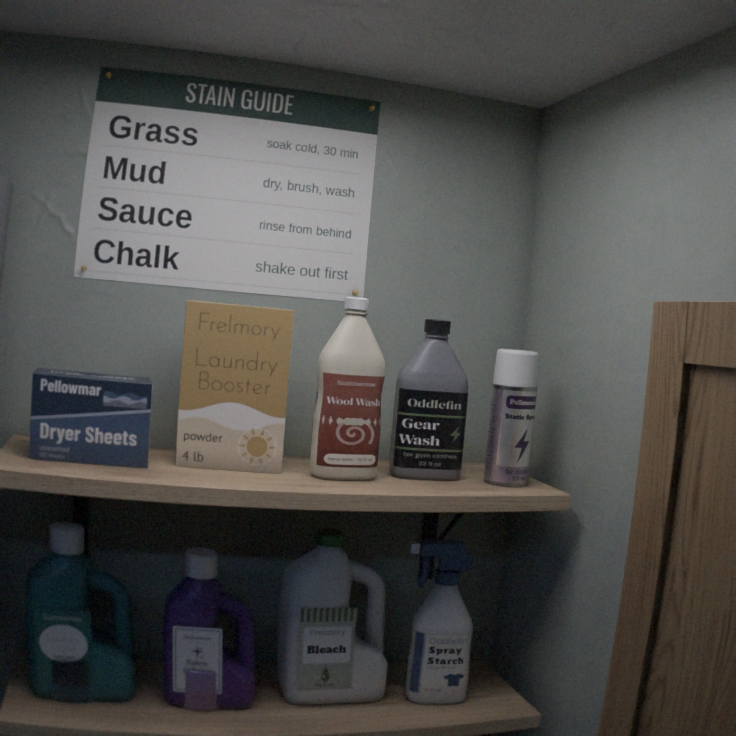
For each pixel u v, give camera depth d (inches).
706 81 38.83
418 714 43.94
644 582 30.42
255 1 39.88
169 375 47.97
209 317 43.34
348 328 44.79
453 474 46.92
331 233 51.43
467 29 42.14
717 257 37.24
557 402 50.57
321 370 44.43
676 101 41.25
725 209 36.93
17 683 39.06
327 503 40.73
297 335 50.68
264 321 44.15
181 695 40.66
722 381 28.17
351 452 44.29
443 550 46.40
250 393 43.86
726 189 36.95
